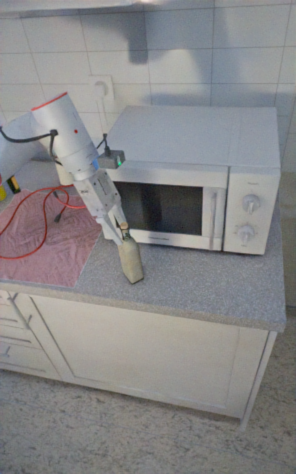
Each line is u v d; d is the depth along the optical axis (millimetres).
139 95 1144
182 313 842
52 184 1278
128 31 1016
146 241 980
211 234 843
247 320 799
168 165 805
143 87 1122
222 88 1066
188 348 1055
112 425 1497
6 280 946
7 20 1075
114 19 1002
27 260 995
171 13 958
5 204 1210
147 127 954
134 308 877
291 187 1261
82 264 964
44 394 1623
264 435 1417
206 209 848
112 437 1462
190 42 998
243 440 1410
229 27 949
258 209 811
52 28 1060
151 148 866
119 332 1086
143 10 969
